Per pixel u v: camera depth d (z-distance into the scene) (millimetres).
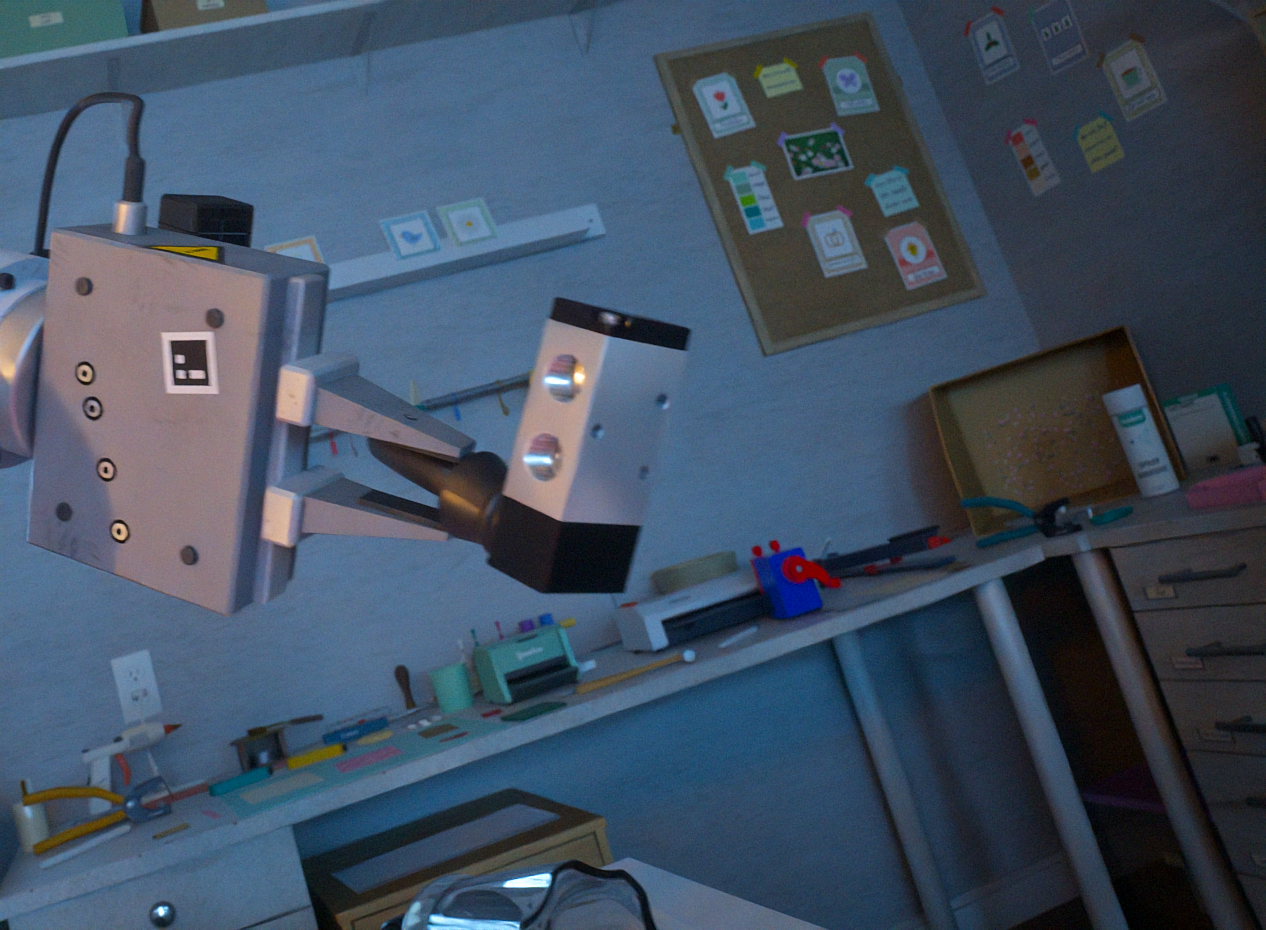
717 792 2413
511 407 2553
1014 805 2514
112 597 2308
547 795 2354
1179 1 2286
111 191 2524
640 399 340
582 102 2782
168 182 2552
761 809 2419
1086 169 2588
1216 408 2264
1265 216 2216
